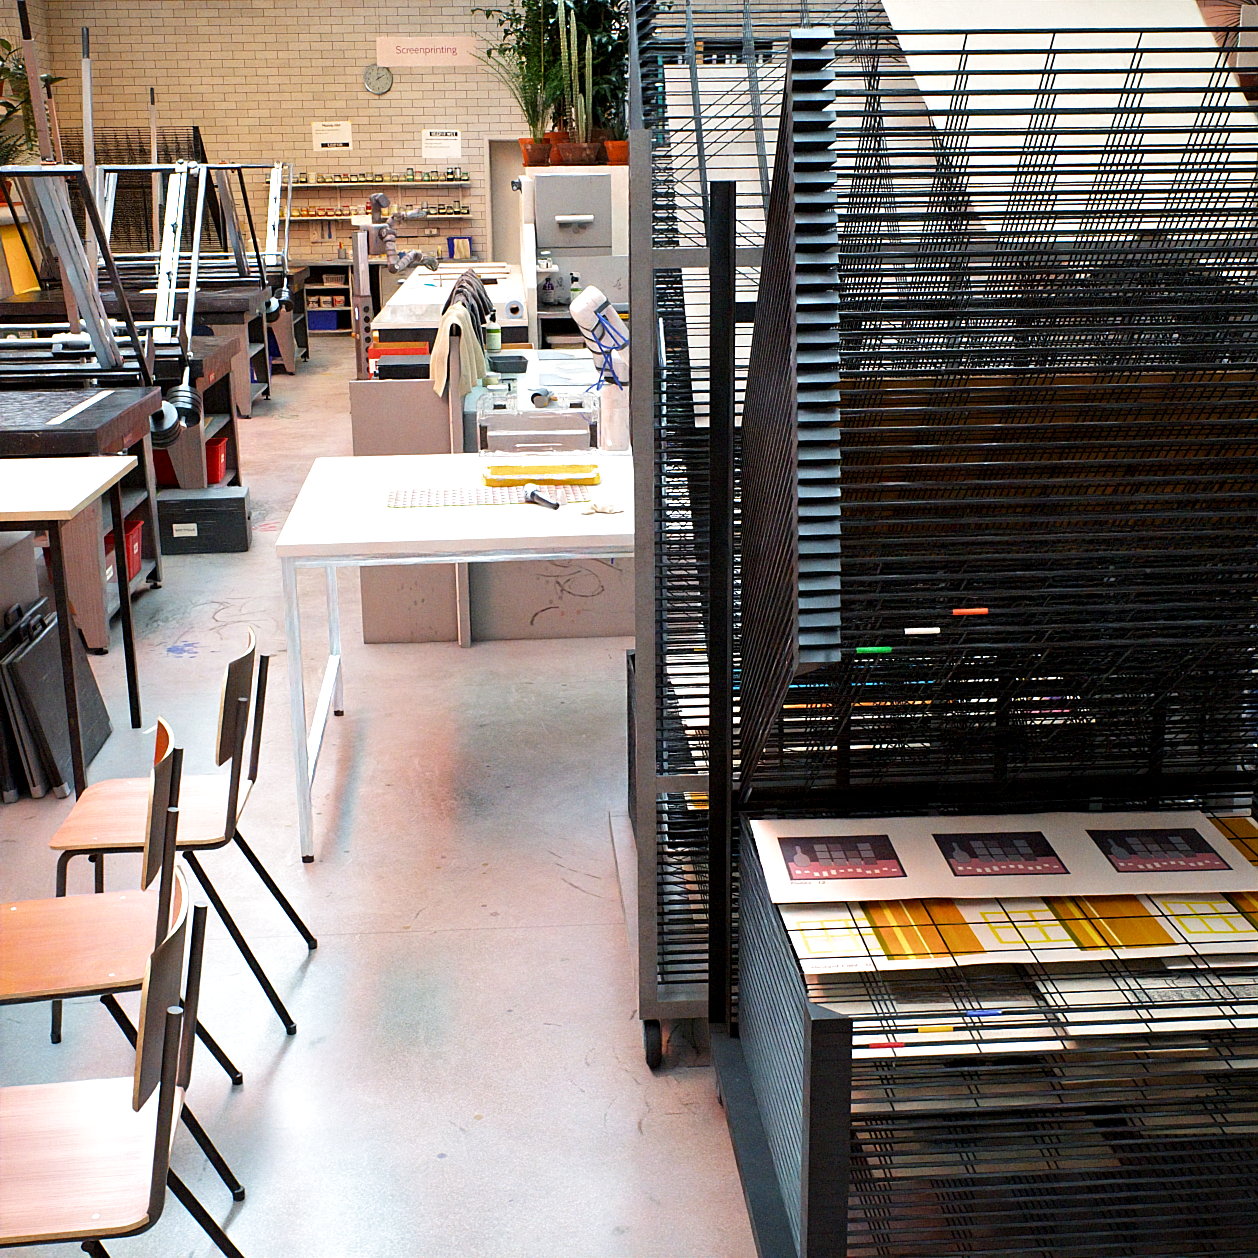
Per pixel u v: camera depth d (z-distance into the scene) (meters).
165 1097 2.223
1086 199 2.532
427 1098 3.379
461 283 7.841
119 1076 3.476
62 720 5.133
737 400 3.156
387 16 17.984
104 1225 2.245
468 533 4.374
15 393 7.176
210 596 7.335
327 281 18.122
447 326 6.196
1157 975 2.530
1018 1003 2.622
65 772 5.039
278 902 3.976
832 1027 2.409
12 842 4.689
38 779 4.998
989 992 2.657
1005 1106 2.463
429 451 6.395
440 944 4.043
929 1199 3.030
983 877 2.868
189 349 8.290
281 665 6.311
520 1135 3.246
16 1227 2.245
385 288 18.097
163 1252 2.911
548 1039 3.600
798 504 2.396
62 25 17.807
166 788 2.954
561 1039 3.599
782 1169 2.738
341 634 6.716
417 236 18.547
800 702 2.701
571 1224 2.973
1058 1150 2.621
